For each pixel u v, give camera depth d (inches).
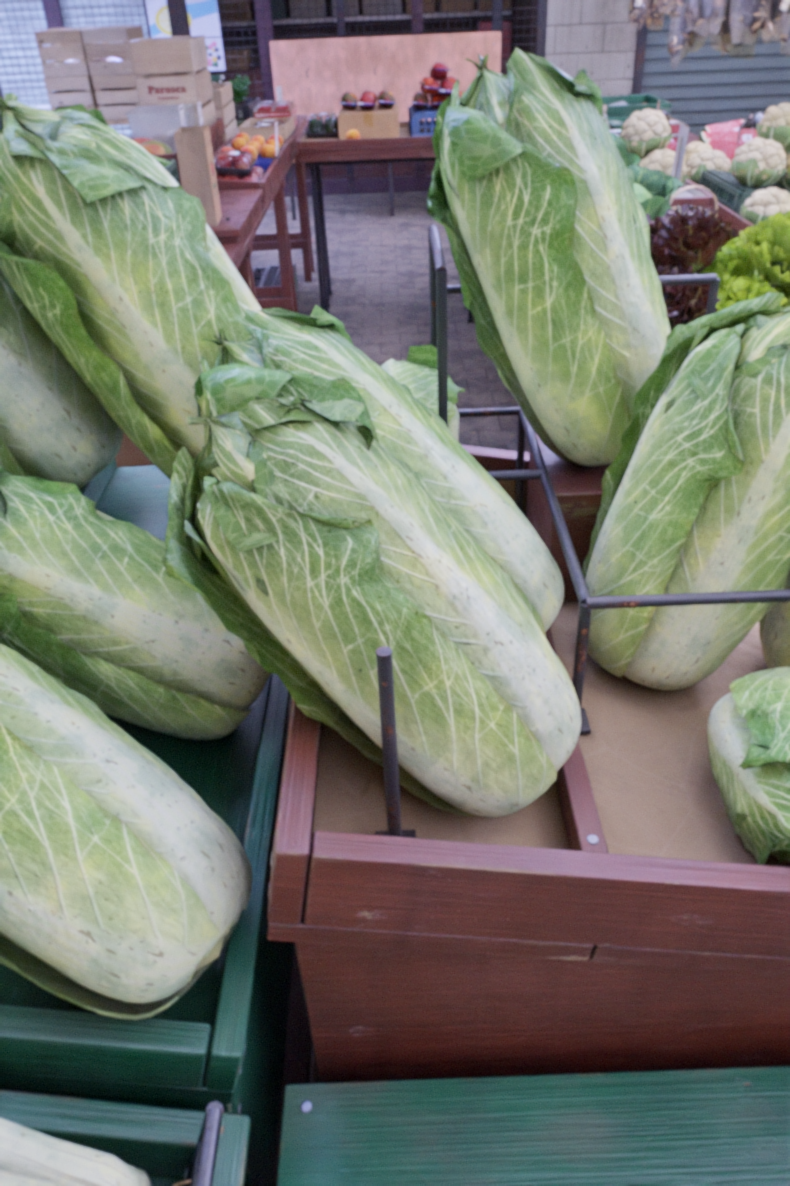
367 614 17.37
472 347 174.40
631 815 21.96
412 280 215.35
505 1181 19.21
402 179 305.72
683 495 22.15
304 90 255.55
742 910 18.03
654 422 23.06
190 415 25.60
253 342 22.90
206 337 24.83
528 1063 22.14
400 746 18.58
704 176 122.86
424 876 17.21
